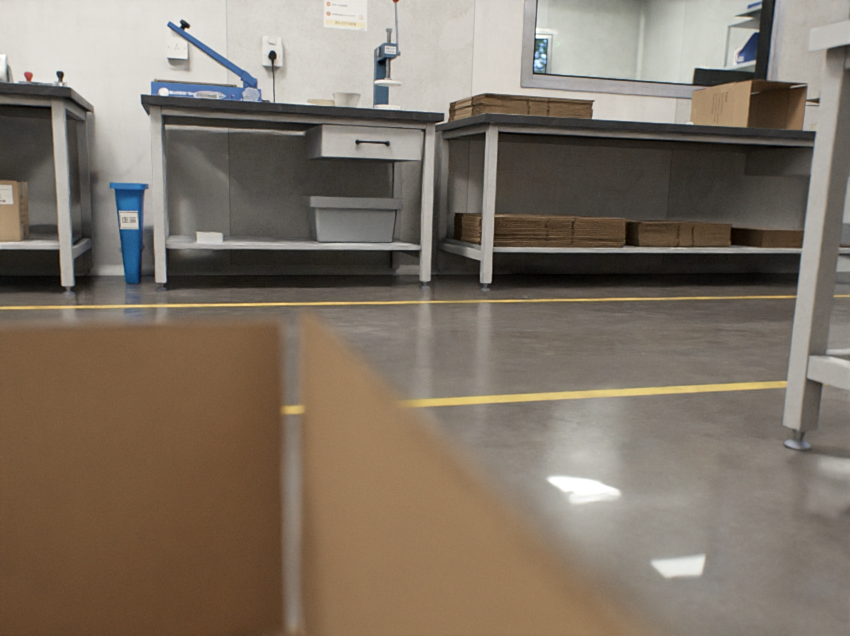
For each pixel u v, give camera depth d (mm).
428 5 3798
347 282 3555
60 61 3391
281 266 3812
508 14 3920
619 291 3509
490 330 2430
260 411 314
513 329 2459
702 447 1352
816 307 1305
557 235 3512
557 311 2861
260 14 3588
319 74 3708
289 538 957
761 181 4517
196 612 319
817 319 1310
